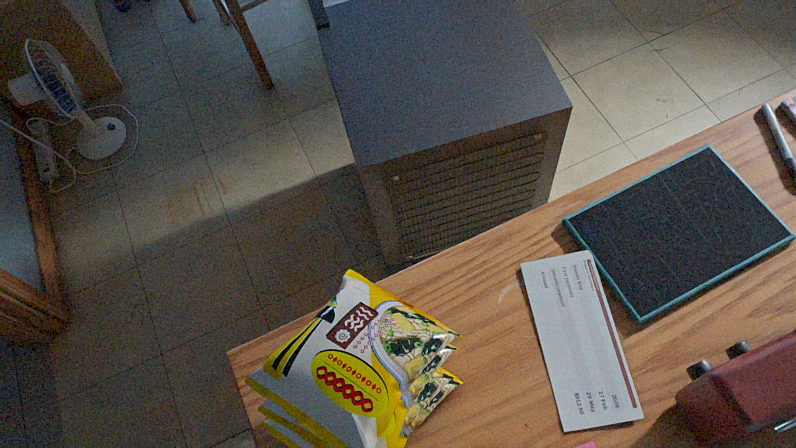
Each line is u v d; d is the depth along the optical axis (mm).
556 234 805
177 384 1643
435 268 798
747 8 2064
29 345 1728
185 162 1980
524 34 1243
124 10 2325
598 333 734
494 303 769
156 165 1985
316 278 1749
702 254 764
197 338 1698
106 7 2354
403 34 1273
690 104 1907
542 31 2099
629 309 741
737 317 734
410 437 704
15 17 1789
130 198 1935
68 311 1768
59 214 1931
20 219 1766
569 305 754
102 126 2029
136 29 2283
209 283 1773
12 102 2013
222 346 1681
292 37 2192
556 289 765
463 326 759
